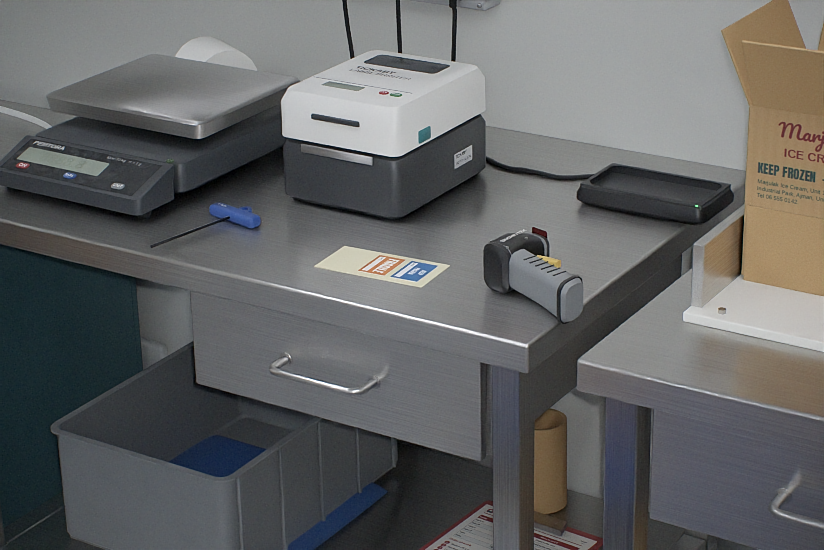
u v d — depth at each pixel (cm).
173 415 320.9
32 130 335.8
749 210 221.8
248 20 320.7
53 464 339.2
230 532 282.3
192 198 273.1
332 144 262.8
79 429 300.1
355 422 247.1
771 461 203.0
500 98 298.7
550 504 305.4
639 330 215.6
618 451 213.2
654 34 280.2
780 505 201.7
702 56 277.2
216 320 254.4
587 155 287.0
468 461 327.7
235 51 304.6
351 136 260.5
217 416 332.0
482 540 298.5
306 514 299.2
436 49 302.1
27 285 324.2
